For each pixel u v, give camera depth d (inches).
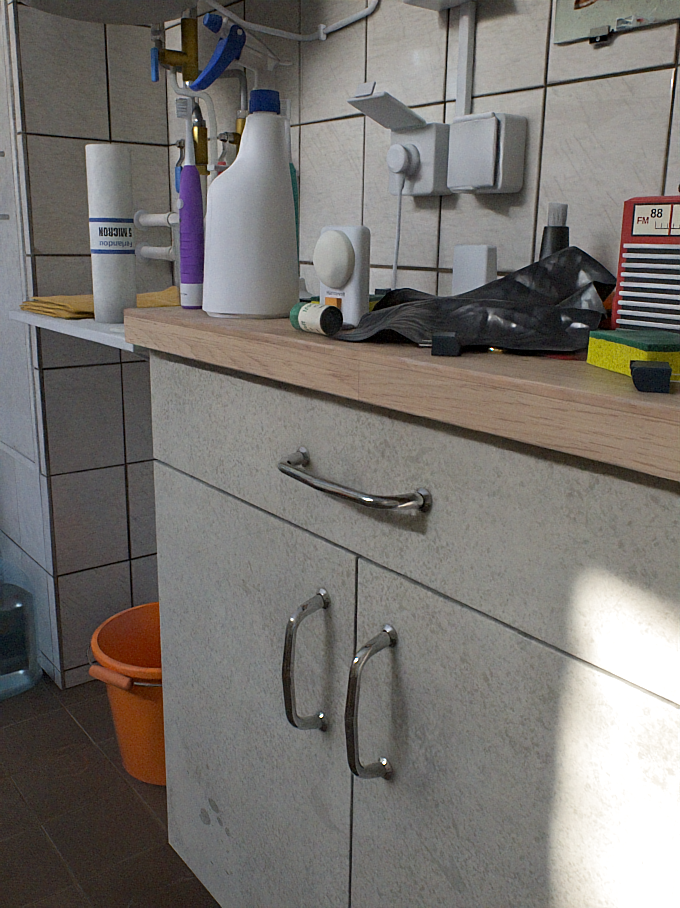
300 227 51.94
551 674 22.63
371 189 46.32
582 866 22.70
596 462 20.56
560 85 35.95
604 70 34.20
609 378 20.95
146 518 68.75
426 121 42.40
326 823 32.74
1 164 60.50
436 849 27.57
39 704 65.17
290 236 34.64
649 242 24.79
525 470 22.37
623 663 20.75
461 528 24.59
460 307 27.82
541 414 20.21
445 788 26.78
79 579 66.14
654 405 17.83
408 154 40.61
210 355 32.50
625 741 21.02
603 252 35.42
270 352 29.15
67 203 59.78
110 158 46.47
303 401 30.05
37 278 59.54
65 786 55.59
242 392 33.28
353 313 31.06
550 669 22.64
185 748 42.41
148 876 47.91
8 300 63.51
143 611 60.98
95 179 46.76
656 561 19.62
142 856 49.43
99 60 59.18
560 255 30.26
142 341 37.12
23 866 48.51
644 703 20.42
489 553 23.83
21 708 64.59
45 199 58.80
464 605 25.15
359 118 46.34
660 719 20.13
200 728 40.67
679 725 19.74
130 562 68.71
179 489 38.90
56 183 59.04
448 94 40.97
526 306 26.54
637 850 21.19
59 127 58.40
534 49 36.73
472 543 24.31
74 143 59.25
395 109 39.10
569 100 35.68
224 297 34.20
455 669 25.63
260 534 33.69
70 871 48.26
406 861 28.96
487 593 24.11
